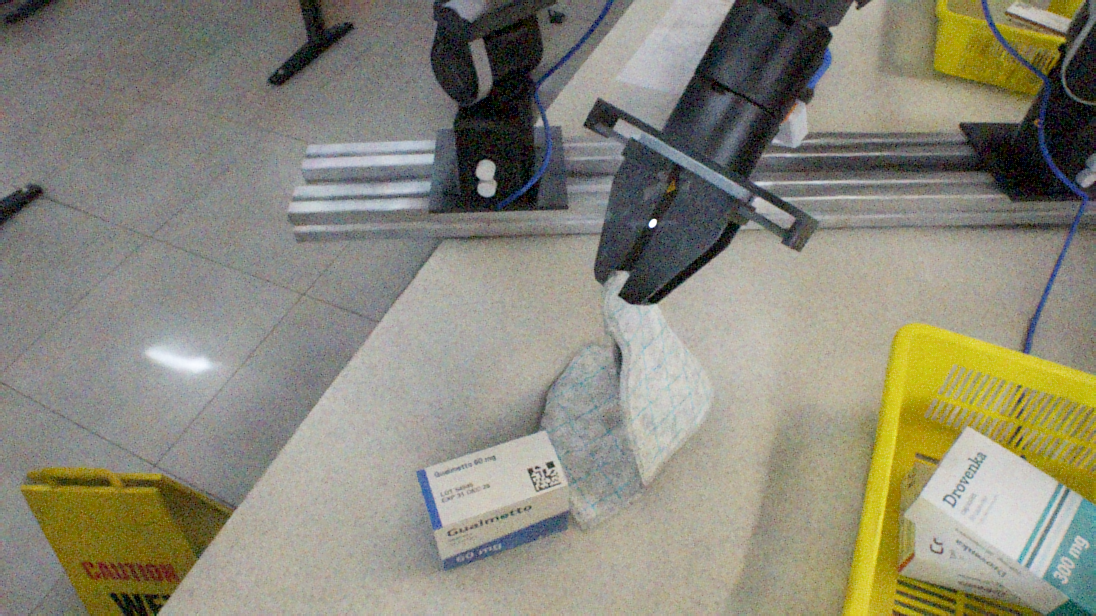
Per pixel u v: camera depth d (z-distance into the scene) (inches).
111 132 101.96
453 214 27.30
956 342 20.05
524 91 25.40
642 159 16.59
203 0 130.13
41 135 102.03
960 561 17.97
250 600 18.87
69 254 84.83
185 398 70.70
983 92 35.19
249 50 116.76
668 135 16.52
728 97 15.21
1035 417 22.38
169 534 40.80
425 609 18.75
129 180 94.25
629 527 20.25
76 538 41.13
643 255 16.77
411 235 28.02
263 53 115.95
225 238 86.26
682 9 40.83
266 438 67.64
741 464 21.53
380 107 104.45
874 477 17.31
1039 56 33.35
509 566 19.53
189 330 76.61
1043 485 18.07
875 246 27.72
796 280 26.54
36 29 125.10
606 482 21.04
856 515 20.33
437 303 25.96
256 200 90.90
